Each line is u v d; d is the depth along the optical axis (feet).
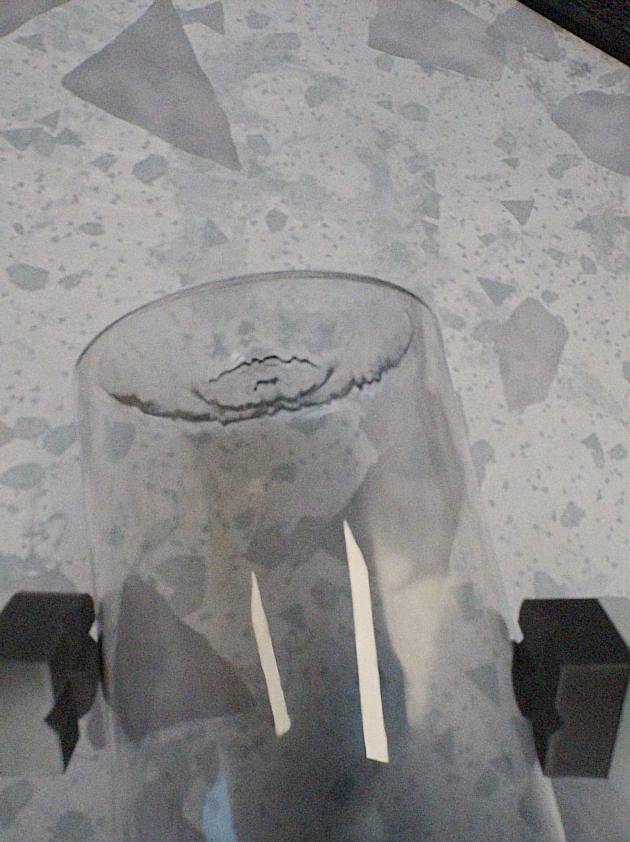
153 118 0.594
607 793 0.476
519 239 0.625
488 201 0.633
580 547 0.534
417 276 0.590
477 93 0.677
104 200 0.558
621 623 0.298
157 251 0.552
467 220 0.621
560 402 0.575
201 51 0.629
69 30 0.609
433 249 0.603
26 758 0.284
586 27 0.720
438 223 0.614
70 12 0.616
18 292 0.518
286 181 0.598
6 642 0.277
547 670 0.290
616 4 0.742
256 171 0.596
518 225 0.630
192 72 0.619
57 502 0.472
